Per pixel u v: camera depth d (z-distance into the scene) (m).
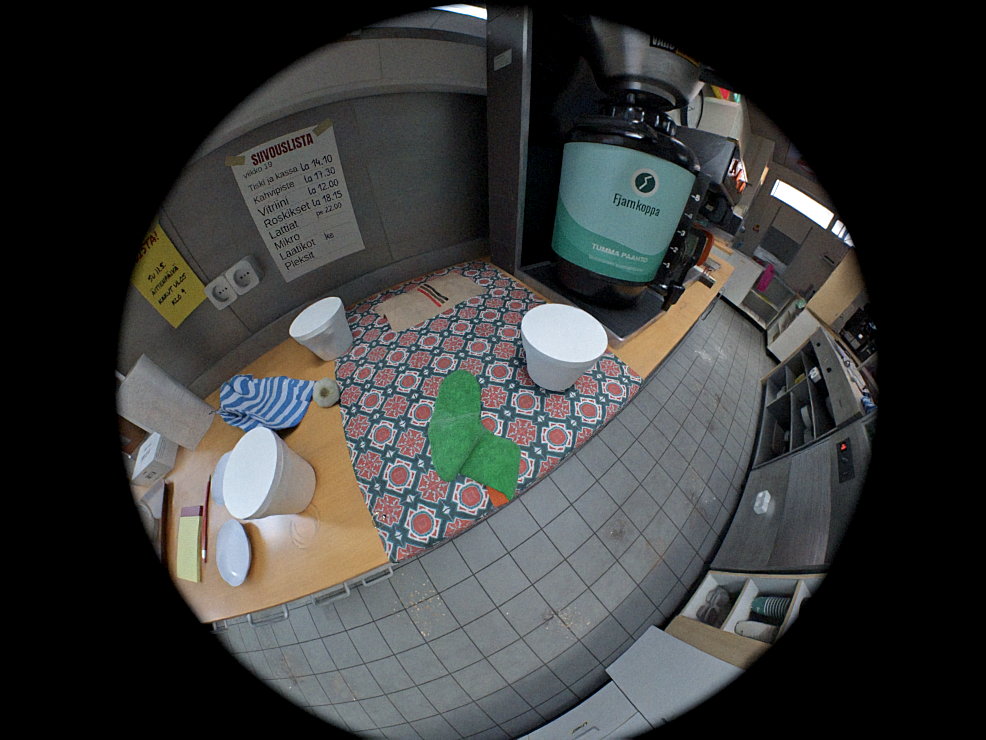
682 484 0.944
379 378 0.324
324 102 0.120
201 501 0.153
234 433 0.246
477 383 0.310
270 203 0.200
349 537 0.186
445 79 0.166
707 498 0.866
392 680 0.376
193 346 0.221
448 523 0.204
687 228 0.243
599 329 0.262
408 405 0.295
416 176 0.341
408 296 0.462
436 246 0.507
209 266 0.178
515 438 0.267
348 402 0.296
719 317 2.058
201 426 0.222
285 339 0.398
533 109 0.202
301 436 0.258
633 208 0.231
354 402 0.296
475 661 0.490
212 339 0.256
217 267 0.193
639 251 0.285
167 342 0.159
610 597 0.650
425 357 0.349
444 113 0.248
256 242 0.230
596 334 0.256
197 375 0.255
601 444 1.133
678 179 0.173
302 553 0.161
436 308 0.431
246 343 0.324
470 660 0.492
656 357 0.355
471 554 0.815
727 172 0.171
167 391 0.142
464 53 0.126
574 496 0.971
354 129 0.196
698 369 1.475
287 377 0.310
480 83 0.192
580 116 0.148
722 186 0.207
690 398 1.299
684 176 0.168
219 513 0.155
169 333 0.157
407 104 0.202
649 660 0.332
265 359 0.363
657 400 1.297
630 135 0.148
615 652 0.464
